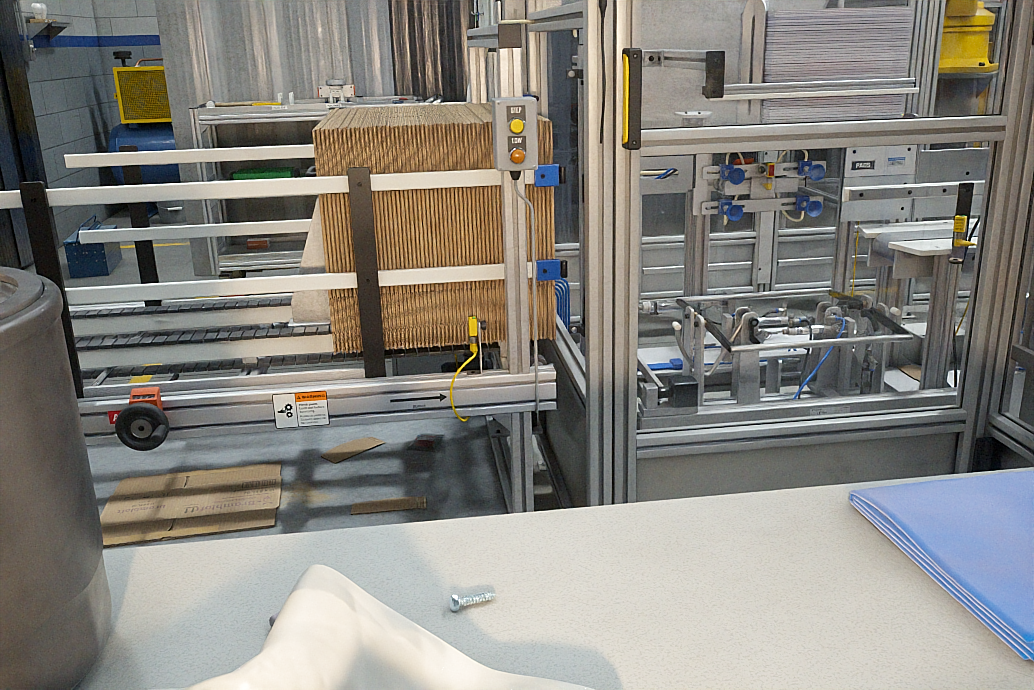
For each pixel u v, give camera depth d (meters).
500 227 1.739
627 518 0.609
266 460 2.269
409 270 1.729
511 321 1.716
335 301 1.751
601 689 0.450
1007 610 0.482
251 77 4.615
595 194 1.662
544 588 0.535
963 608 0.505
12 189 5.119
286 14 4.554
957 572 0.517
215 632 0.503
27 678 0.418
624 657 0.473
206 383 1.735
